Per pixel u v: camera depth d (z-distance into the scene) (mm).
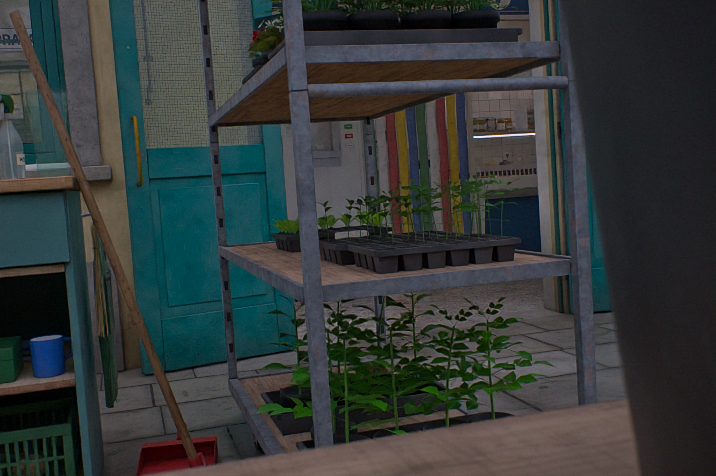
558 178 4555
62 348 2030
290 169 6232
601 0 142
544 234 4761
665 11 126
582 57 158
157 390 3455
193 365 3825
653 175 137
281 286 1595
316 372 1390
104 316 2249
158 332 3740
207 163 3831
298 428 2054
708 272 128
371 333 1674
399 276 1467
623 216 150
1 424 2501
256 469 281
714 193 124
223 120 2526
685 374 139
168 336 3764
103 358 2272
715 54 118
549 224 4695
